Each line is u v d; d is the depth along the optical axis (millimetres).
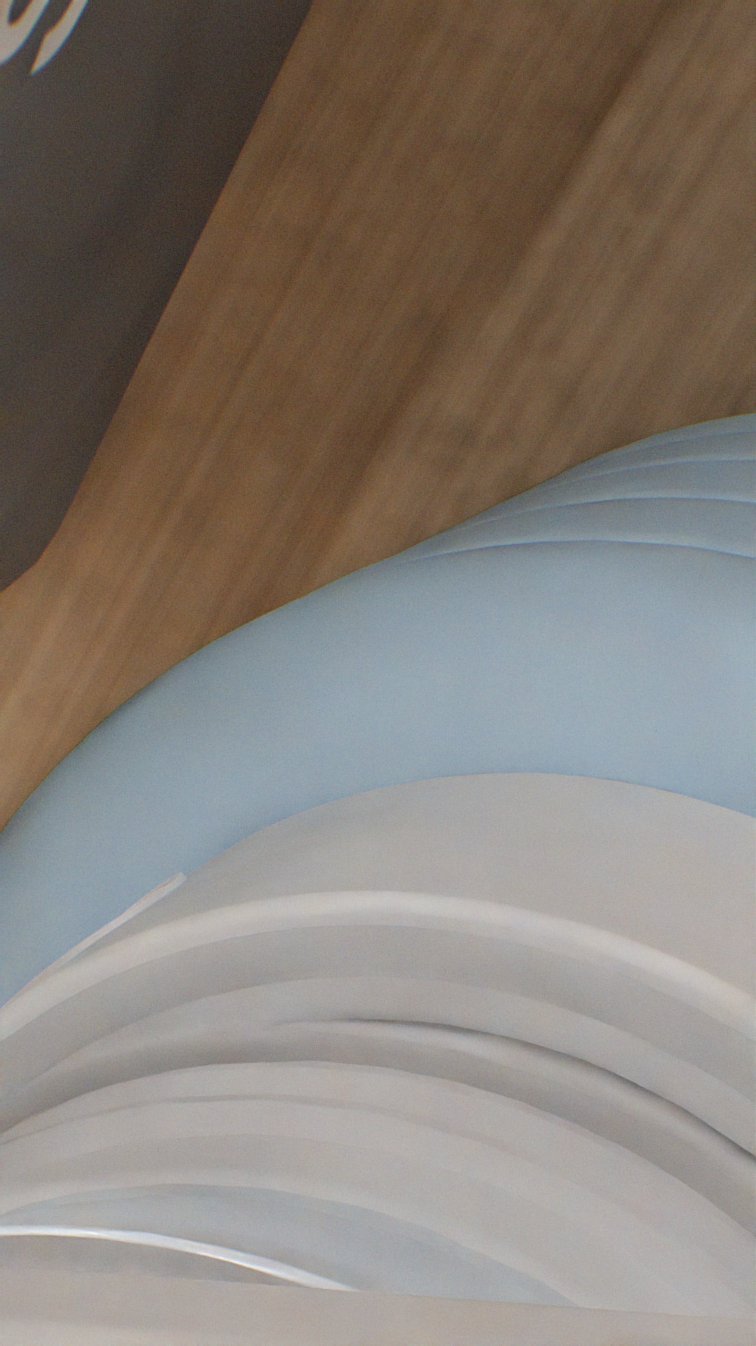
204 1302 70
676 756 146
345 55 219
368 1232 110
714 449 191
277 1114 116
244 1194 111
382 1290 100
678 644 146
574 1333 70
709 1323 72
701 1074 126
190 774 153
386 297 223
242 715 152
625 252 218
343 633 152
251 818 152
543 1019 126
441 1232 110
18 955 158
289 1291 72
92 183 192
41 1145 119
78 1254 101
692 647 146
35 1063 135
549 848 135
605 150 216
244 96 211
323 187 222
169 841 153
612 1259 113
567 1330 70
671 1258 114
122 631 235
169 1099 118
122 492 232
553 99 216
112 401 222
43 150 181
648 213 217
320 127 221
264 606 231
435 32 217
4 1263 102
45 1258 102
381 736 149
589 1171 118
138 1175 113
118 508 233
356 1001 128
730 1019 126
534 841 136
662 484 176
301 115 221
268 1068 120
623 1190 118
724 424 207
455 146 219
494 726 148
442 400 224
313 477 228
